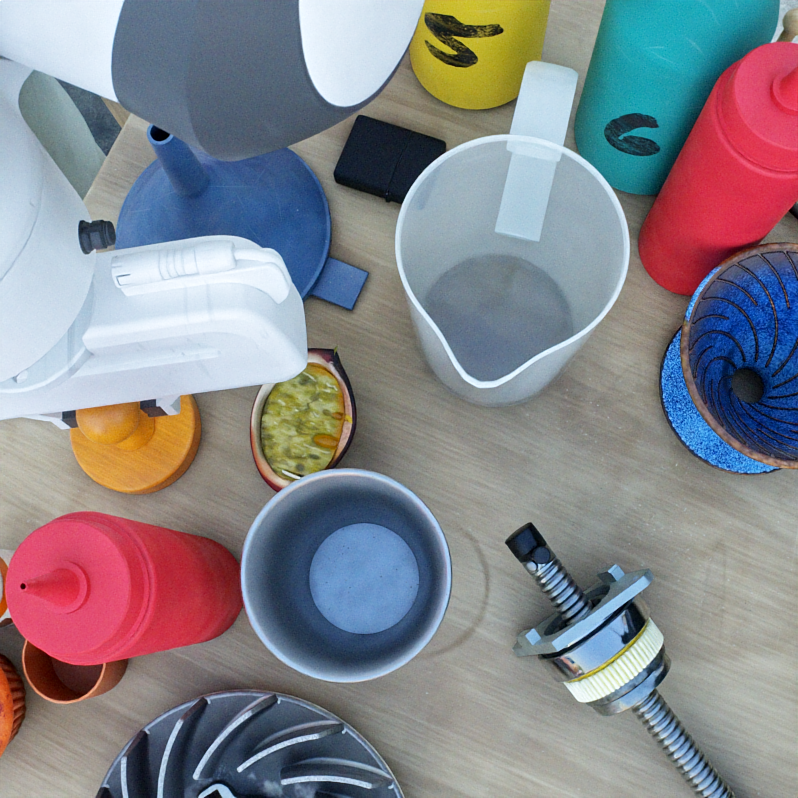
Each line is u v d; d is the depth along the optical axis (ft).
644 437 1.620
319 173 1.731
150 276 1.122
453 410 1.639
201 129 0.758
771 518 1.586
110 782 1.463
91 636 1.032
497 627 1.567
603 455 1.616
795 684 1.531
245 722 1.465
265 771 1.485
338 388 1.557
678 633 1.555
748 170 1.176
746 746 1.514
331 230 1.691
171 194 1.483
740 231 1.350
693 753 1.442
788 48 1.143
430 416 1.638
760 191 1.212
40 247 0.954
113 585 1.042
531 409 1.635
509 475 1.615
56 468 1.641
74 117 2.755
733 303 1.452
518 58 1.591
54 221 0.974
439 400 1.643
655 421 1.624
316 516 1.456
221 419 1.649
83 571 1.039
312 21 0.705
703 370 1.428
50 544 1.053
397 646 1.340
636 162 1.573
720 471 1.604
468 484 1.614
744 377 1.634
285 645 1.283
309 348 1.570
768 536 1.580
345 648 1.423
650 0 1.221
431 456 1.625
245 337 1.208
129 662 1.573
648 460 1.612
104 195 1.738
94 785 1.534
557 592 1.451
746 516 1.588
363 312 1.677
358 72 0.776
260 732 1.484
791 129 1.122
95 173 2.724
